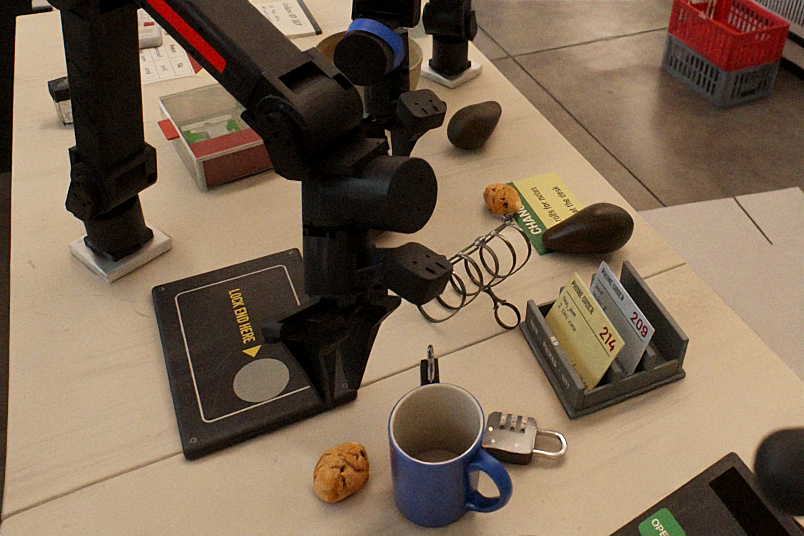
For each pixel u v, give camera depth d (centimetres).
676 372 80.7
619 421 76.3
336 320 62.1
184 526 63.3
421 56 115.2
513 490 69.1
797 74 342.4
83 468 66.6
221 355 76.9
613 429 75.4
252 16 62.9
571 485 70.0
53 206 95.0
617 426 75.8
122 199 81.7
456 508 64.6
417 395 66.4
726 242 239.7
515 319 86.3
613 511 68.2
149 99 117.4
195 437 68.9
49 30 132.9
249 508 65.2
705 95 318.2
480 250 91.6
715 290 221.2
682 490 66.1
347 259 63.6
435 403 67.8
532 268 93.4
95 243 85.4
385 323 84.1
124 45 72.3
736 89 312.3
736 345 86.1
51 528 62.1
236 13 62.2
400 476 62.6
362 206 60.0
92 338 78.7
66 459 67.2
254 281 85.8
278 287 85.4
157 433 70.3
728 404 79.2
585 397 75.2
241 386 74.0
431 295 62.0
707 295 92.3
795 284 226.6
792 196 263.2
